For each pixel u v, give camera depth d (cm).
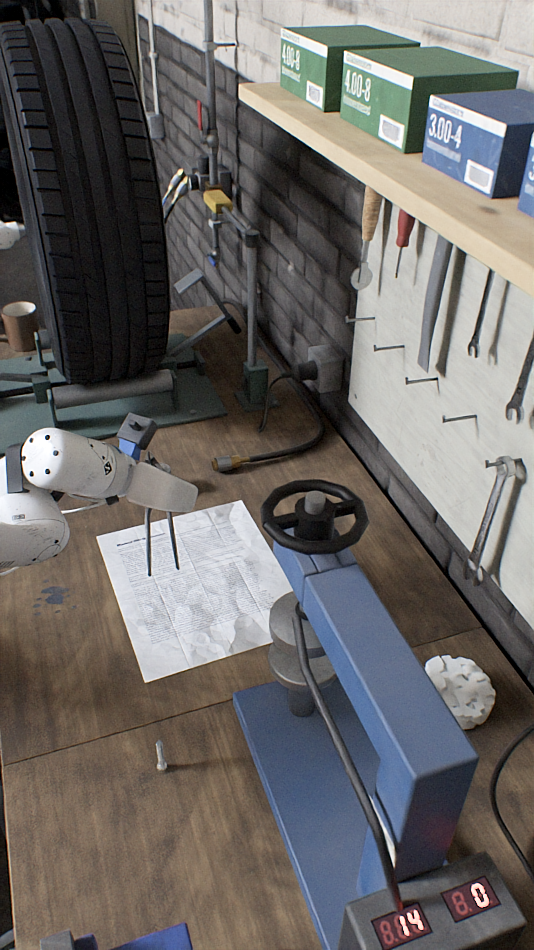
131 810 88.6
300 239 153.8
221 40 177.1
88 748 95.0
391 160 73.0
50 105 110.1
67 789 90.6
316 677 87.6
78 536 126.4
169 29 219.1
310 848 82.3
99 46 116.7
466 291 97.5
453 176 68.1
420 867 68.0
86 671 104.4
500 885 68.0
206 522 129.3
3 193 481.3
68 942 64.1
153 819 87.8
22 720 98.1
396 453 126.8
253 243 138.1
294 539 72.7
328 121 85.5
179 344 164.6
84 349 126.2
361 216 125.8
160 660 105.9
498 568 103.4
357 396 137.6
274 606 87.5
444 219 61.1
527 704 100.9
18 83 109.5
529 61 81.3
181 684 102.9
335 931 75.7
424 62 76.8
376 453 139.9
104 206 112.2
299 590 76.5
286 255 163.6
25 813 88.2
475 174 65.1
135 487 100.5
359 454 146.7
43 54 112.3
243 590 116.7
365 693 63.6
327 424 154.1
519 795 90.6
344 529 128.5
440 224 61.8
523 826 87.6
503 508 99.3
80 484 92.0
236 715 99.1
